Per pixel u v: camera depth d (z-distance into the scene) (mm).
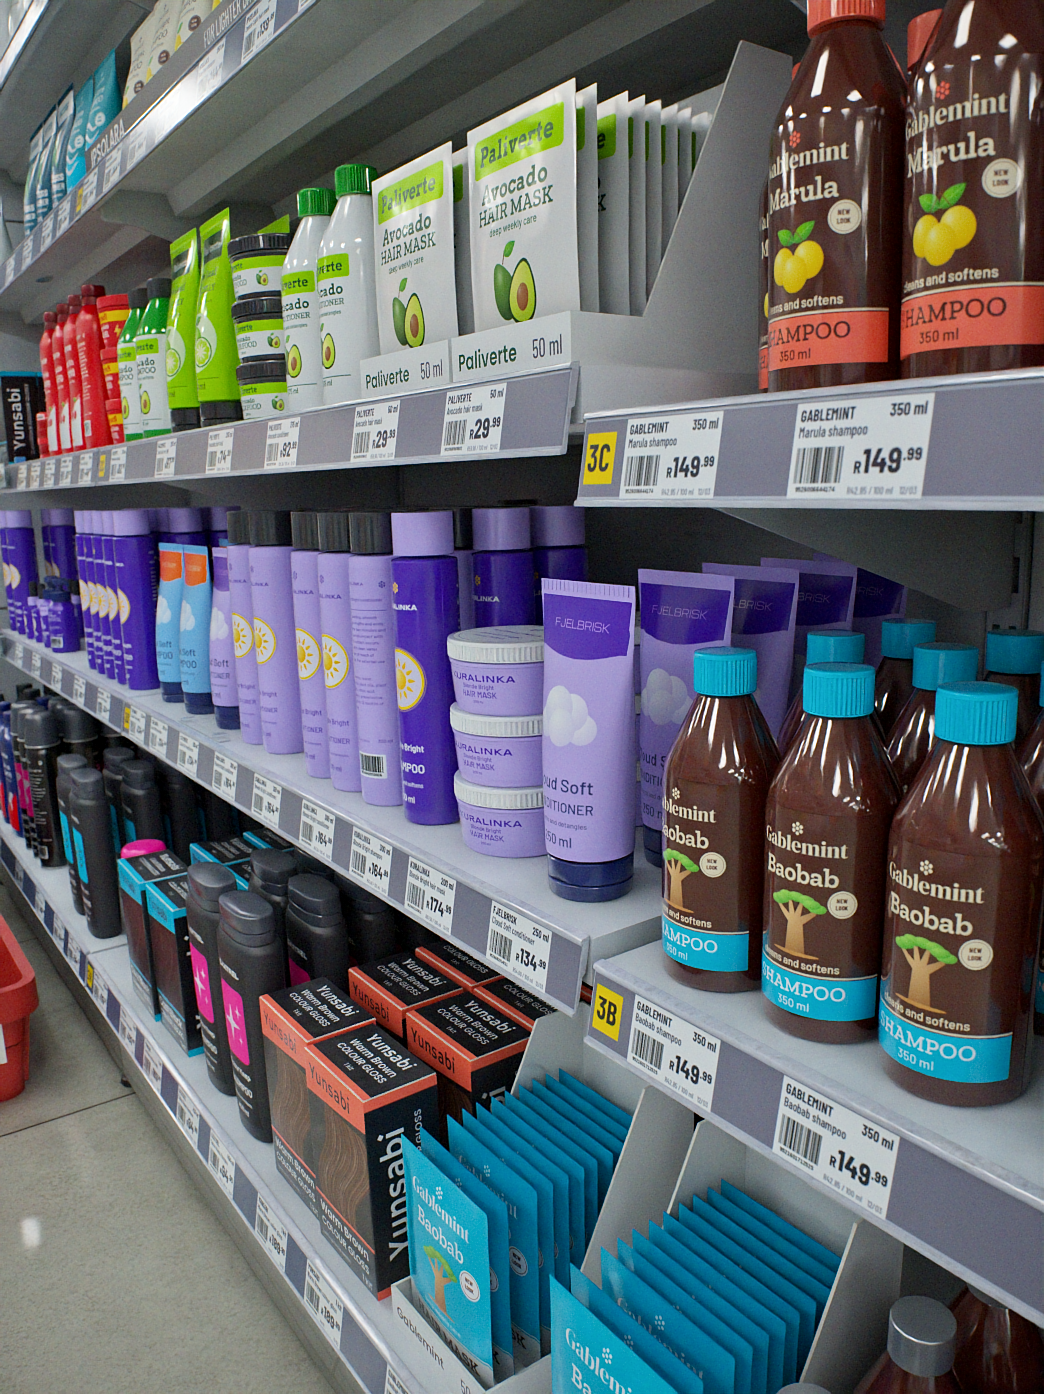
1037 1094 430
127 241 1380
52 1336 933
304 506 1383
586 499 507
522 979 614
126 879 1148
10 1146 1221
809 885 465
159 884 1095
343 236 740
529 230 563
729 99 579
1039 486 327
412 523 731
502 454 555
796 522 609
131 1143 1226
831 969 468
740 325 608
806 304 420
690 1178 618
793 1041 481
